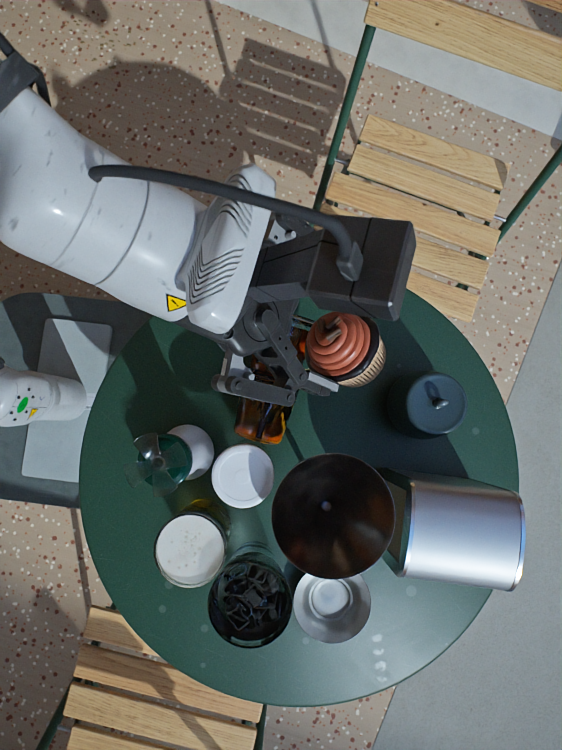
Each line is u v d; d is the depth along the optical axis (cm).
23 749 132.2
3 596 135.8
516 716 132.9
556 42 71.9
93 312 112.6
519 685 133.6
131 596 65.8
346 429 67.8
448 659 134.2
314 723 132.8
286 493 51.5
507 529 51.6
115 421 67.9
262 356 37.2
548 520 137.6
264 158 147.1
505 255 144.5
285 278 25.8
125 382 68.4
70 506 108.7
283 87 149.2
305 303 69.4
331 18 151.2
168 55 150.1
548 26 151.0
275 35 150.7
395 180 99.2
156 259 26.8
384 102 148.7
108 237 25.3
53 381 94.6
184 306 29.3
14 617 135.3
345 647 65.2
